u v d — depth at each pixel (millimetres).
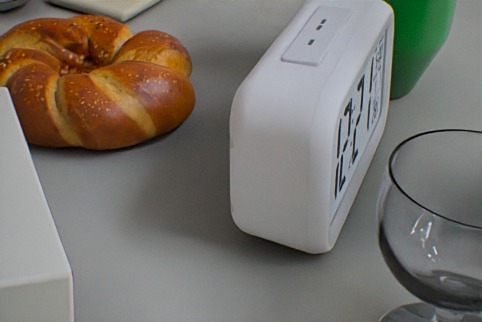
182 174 464
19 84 469
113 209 435
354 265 413
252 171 393
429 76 573
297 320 380
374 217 444
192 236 422
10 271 257
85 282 390
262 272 405
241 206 403
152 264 404
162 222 430
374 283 403
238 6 641
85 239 415
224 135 498
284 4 650
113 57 505
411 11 497
